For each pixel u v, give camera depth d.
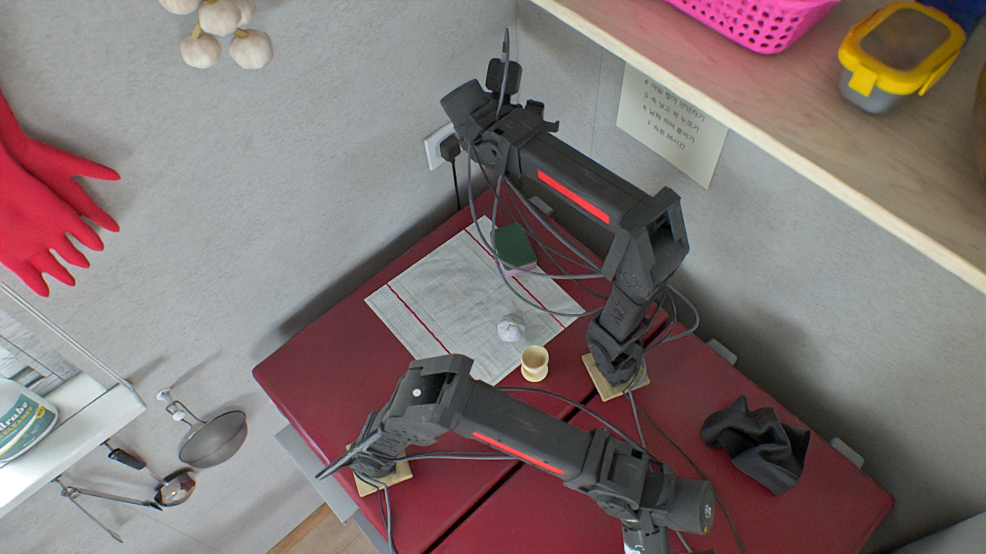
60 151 0.784
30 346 1.032
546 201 1.616
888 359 1.076
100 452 1.196
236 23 0.769
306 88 1.016
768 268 1.160
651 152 1.206
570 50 1.200
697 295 1.377
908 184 0.577
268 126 1.011
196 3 0.760
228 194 1.038
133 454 1.264
